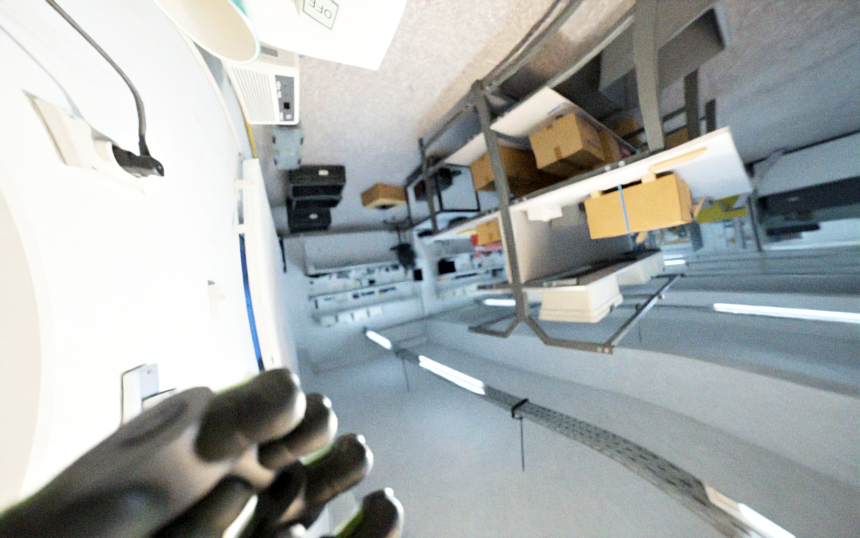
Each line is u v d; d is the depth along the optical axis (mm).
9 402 234
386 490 58
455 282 7117
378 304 5694
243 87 704
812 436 1596
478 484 1665
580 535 1246
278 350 1225
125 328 299
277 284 2082
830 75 2217
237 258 1042
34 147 266
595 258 1973
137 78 423
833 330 3156
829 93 2531
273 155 1948
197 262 544
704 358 1837
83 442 260
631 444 1075
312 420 52
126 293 306
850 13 1634
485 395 1970
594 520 1299
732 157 857
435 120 1923
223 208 843
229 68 637
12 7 311
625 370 2305
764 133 3100
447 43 1127
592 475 1533
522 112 1249
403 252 5128
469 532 1319
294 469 54
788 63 1868
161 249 389
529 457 1836
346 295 5208
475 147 1670
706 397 1819
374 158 2457
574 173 1713
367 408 3250
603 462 1613
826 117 3129
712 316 3683
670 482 919
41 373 239
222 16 256
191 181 541
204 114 666
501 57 1252
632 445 1069
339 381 4364
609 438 1134
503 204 1458
